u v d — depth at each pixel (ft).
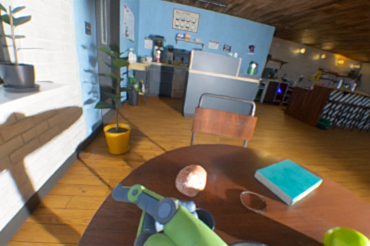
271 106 17.986
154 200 0.424
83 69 4.685
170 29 13.460
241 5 11.100
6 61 2.433
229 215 0.980
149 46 13.813
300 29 13.637
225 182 1.275
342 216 1.055
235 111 10.035
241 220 0.955
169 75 13.225
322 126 11.698
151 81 13.240
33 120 2.919
